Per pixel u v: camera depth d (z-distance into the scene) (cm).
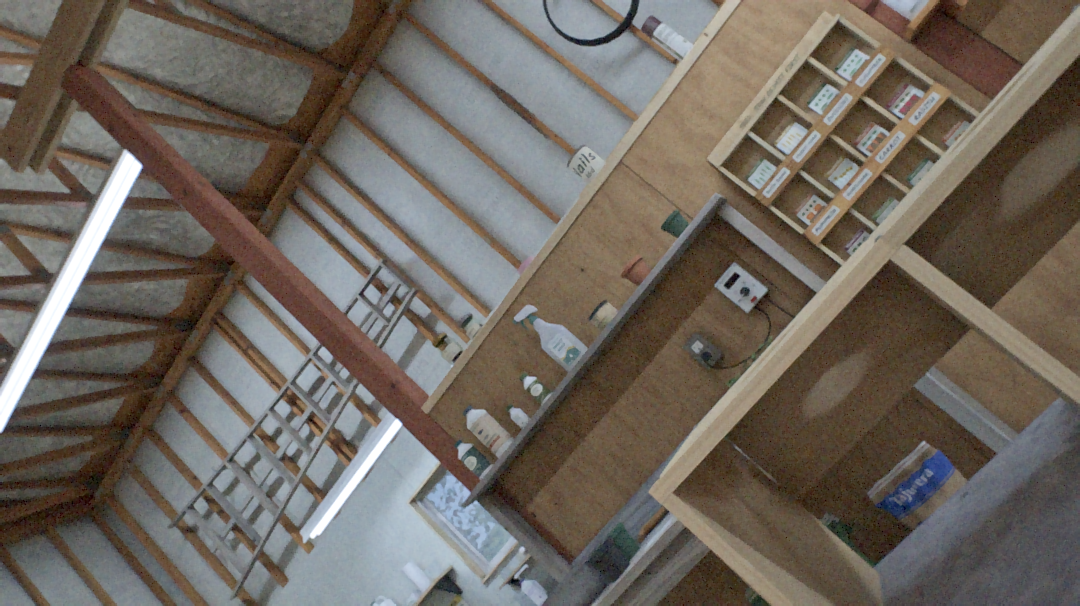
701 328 257.8
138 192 519.3
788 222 238.1
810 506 250.0
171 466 645.7
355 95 550.3
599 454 274.8
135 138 340.5
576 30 487.8
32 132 361.9
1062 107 60.4
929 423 235.2
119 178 433.2
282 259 326.8
